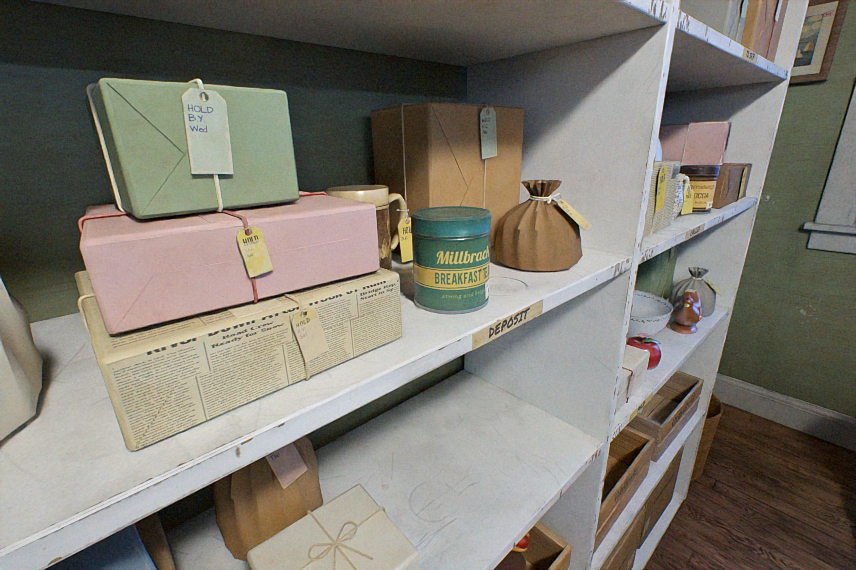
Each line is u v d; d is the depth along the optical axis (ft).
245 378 0.830
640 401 2.551
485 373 2.817
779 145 5.589
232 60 1.571
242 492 1.504
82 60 1.289
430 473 2.038
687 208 2.751
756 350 6.350
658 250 2.096
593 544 2.507
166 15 1.306
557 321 2.265
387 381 0.976
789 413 6.184
